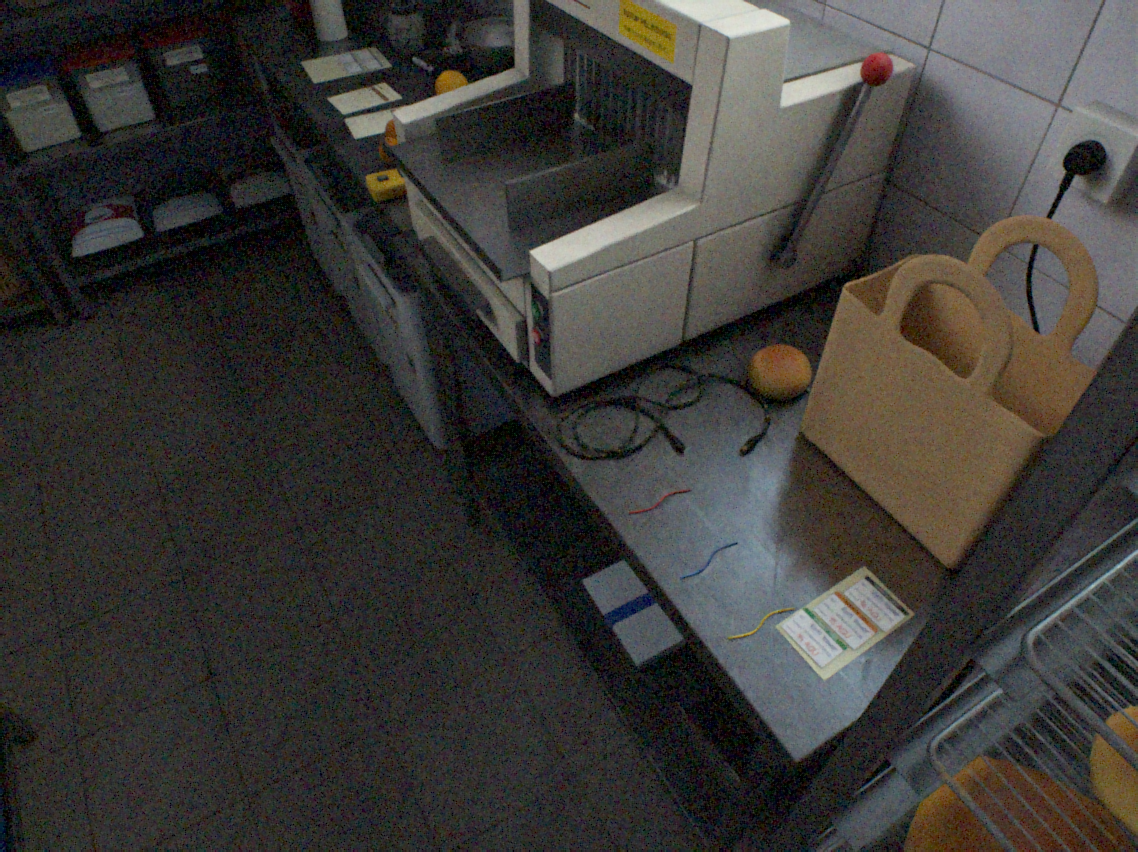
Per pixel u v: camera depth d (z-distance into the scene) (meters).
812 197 1.030
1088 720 0.342
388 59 1.928
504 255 0.965
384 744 1.594
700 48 0.849
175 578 1.877
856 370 0.878
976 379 0.733
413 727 1.618
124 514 2.014
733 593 0.857
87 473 2.113
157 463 2.134
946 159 1.055
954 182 1.059
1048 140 0.920
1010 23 0.904
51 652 1.742
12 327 2.564
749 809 0.997
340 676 1.698
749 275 1.097
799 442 1.009
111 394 2.329
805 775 1.346
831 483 0.961
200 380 2.364
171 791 1.530
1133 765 0.328
